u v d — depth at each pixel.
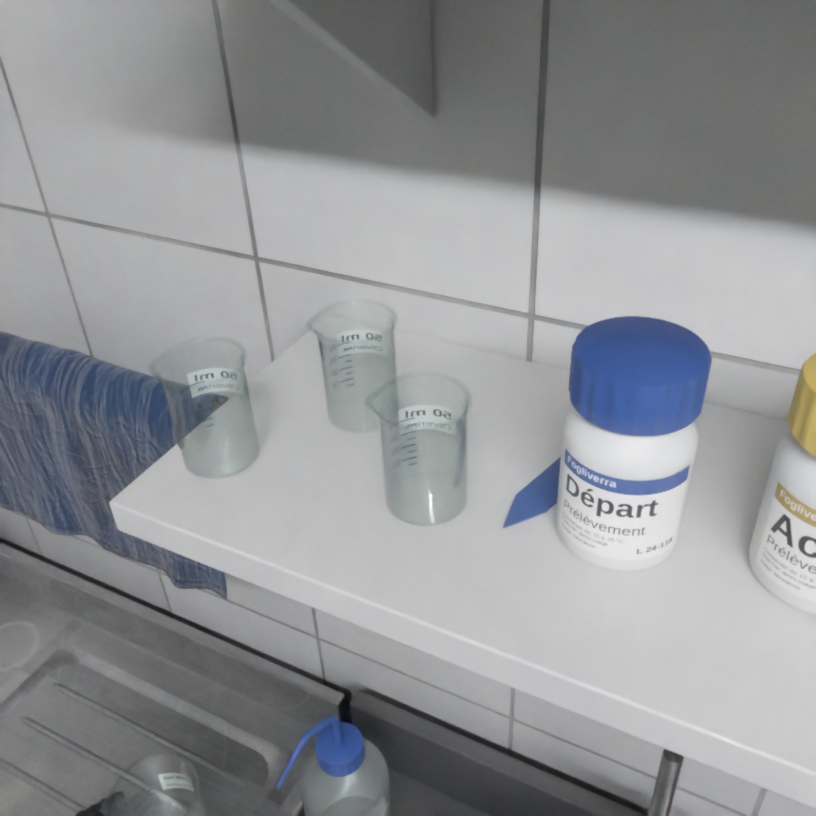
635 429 0.325
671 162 0.411
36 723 0.864
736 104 0.384
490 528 0.398
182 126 0.545
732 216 0.411
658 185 0.420
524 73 0.422
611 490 0.344
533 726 0.722
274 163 0.526
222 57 0.501
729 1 0.363
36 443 0.708
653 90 0.397
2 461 0.761
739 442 0.442
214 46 0.500
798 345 0.431
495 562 0.380
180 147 0.555
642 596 0.360
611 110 0.411
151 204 0.597
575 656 0.337
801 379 0.317
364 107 0.475
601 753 0.697
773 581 0.352
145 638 0.915
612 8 0.386
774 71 0.369
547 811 0.713
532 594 0.364
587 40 0.399
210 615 0.889
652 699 0.319
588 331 0.347
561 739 0.713
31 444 0.712
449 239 0.495
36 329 0.751
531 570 0.375
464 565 0.379
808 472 0.322
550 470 0.428
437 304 0.526
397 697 0.801
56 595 0.966
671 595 0.360
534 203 0.457
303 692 0.812
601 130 0.419
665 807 0.506
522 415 0.469
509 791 0.724
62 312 0.719
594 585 0.366
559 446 0.445
